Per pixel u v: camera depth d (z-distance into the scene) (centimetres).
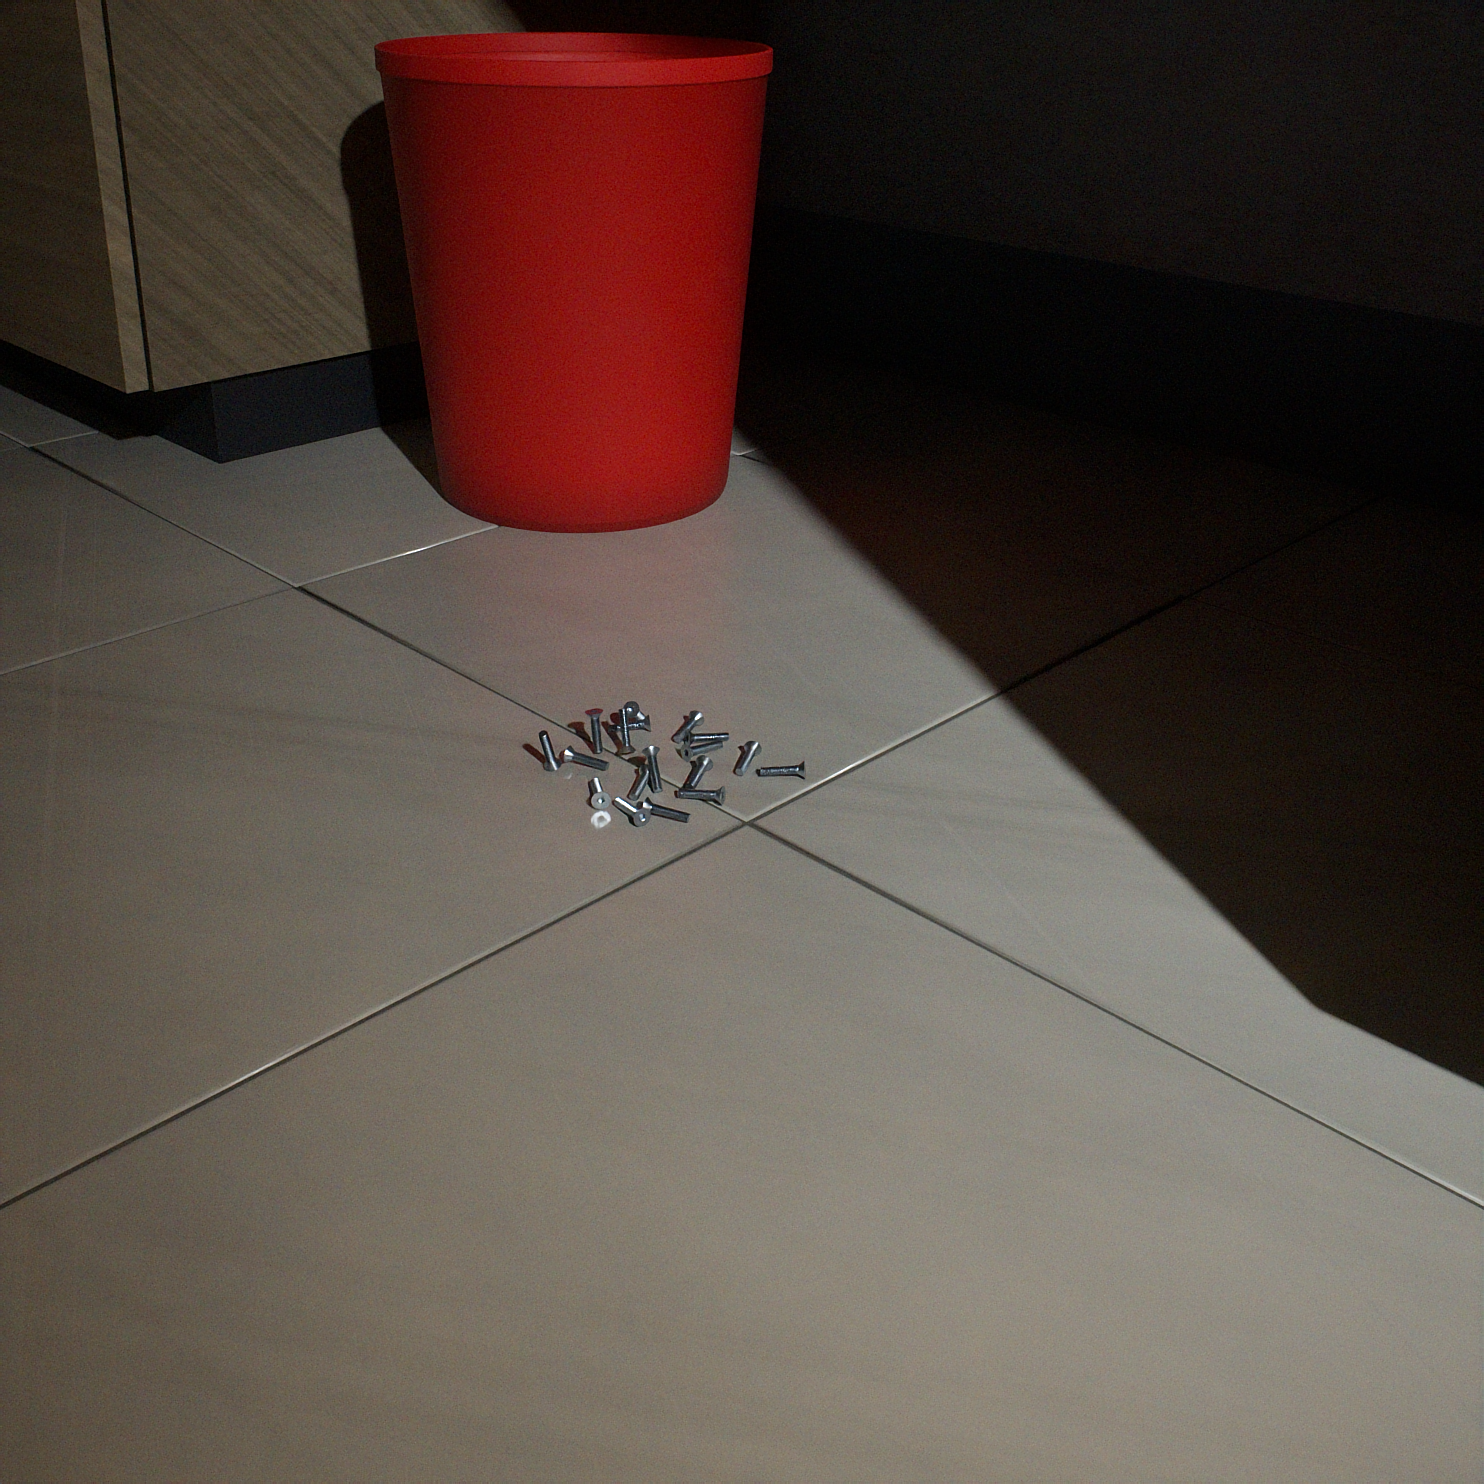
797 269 159.1
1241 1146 56.8
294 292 125.4
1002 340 143.8
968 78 139.3
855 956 67.0
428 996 64.2
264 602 100.7
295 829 75.8
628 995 64.4
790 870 73.0
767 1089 59.3
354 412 133.4
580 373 107.3
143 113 113.2
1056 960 67.0
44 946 67.0
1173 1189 54.8
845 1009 63.7
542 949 67.2
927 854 74.5
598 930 68.5
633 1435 45.7
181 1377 47.3
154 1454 45.0
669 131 102.1
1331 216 119.9
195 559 107.3
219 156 118.0
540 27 135.0
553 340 106.3
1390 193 116.4
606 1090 59.1
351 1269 51.2
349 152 125.5
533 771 81.2
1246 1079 60.2
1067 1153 56.4
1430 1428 46.2
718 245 108.5
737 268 111.8
